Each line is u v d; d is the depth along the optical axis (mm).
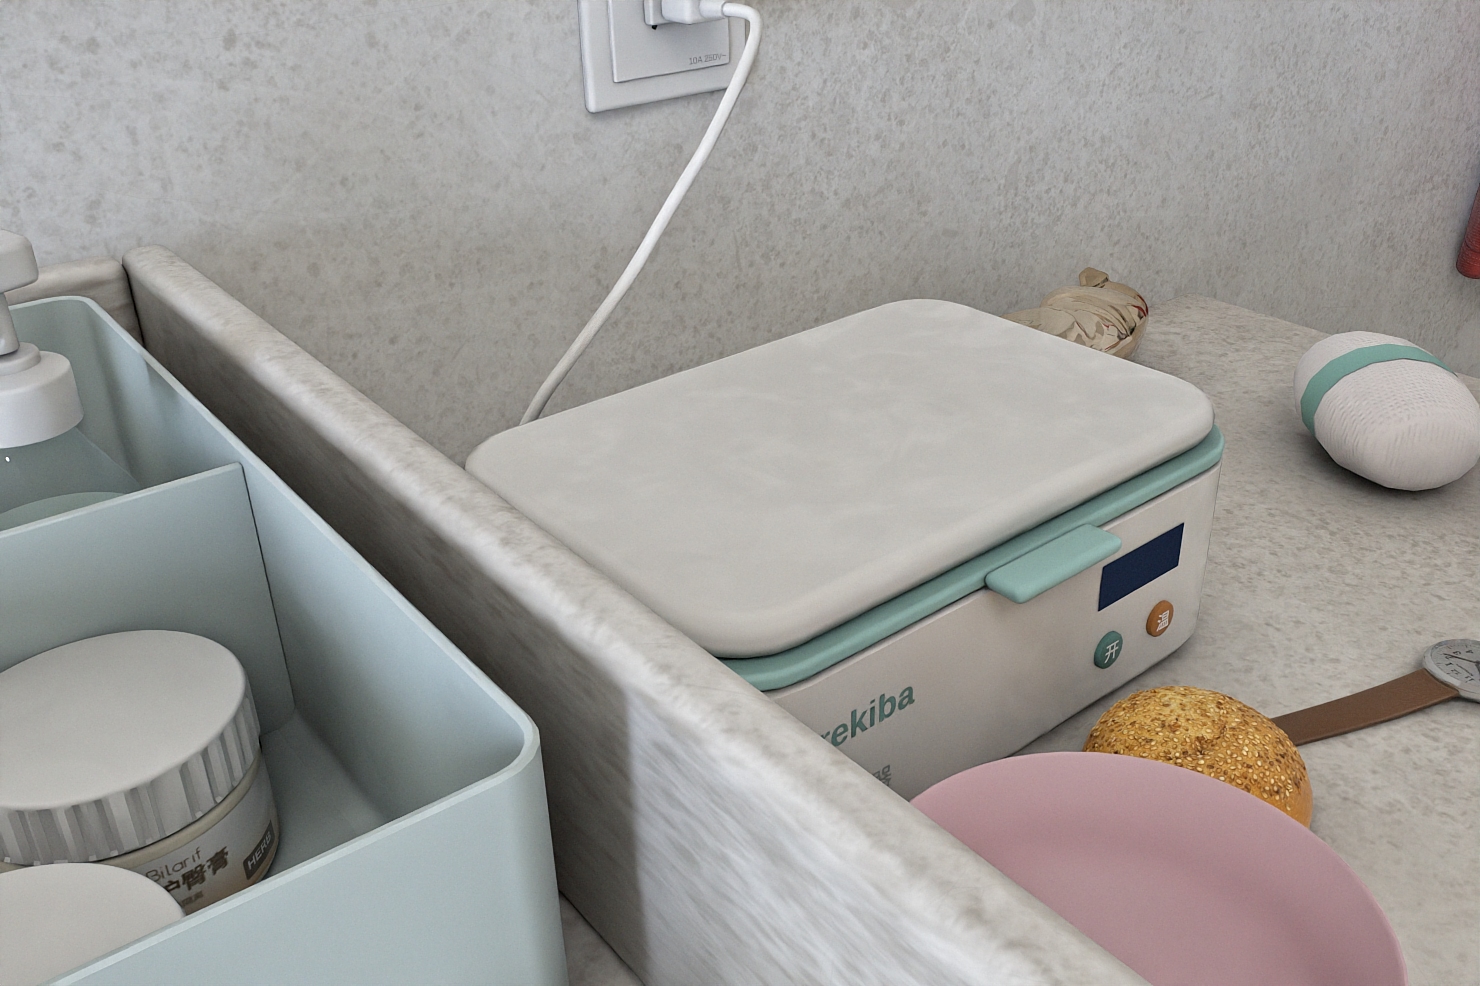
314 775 346
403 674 277
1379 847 432
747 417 483
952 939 188
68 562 313
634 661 247
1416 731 483
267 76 507
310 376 368
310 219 536
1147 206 863
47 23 457
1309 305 1031
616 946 289
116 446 454
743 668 374
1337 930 348
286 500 308
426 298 579
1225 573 579
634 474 446
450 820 215
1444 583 568
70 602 317
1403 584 568
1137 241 870
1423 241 1105
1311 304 1032
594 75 582
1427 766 466
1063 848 396
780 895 222
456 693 253
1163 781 386
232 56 496
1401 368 624
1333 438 632
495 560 282
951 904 192
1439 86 1032
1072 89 781
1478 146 1104
